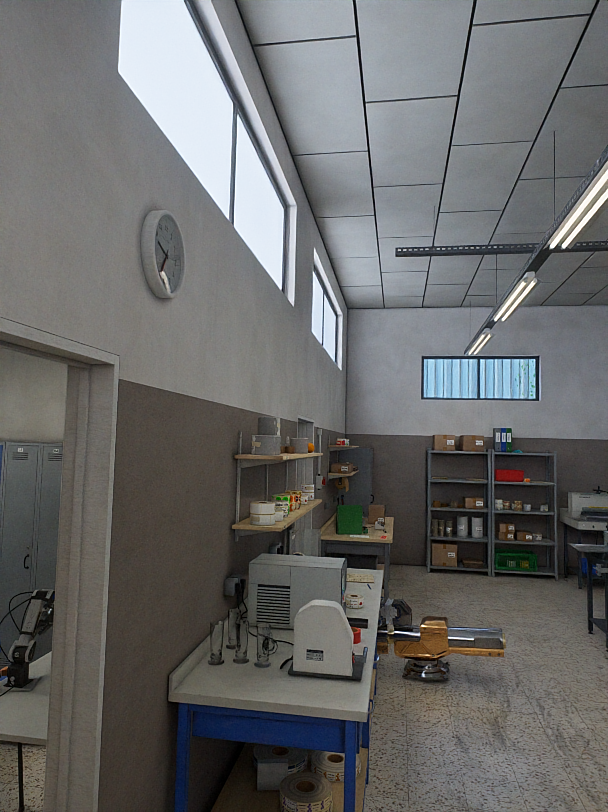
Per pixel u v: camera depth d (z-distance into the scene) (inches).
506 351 354.99
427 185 194.99
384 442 363.12
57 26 56.43
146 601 78.26
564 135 162.00
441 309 363.57
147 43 85.23
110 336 67.57
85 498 67.98
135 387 74.16
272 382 154.66
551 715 158.77
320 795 101.54
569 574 339.26
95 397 68.76
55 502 171.89
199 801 100.71
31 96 52.61
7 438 195.87
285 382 172.43
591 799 120.89
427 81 139.68
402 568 345.59
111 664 68.82
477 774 129.09
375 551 246.35
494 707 162.79
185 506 92.23
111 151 67.25
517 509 332.72
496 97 145.13
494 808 117.03
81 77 60.77
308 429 231.32
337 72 137.07
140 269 75.16
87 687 66.15
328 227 234.89
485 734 147.26
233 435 118.63
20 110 51.12
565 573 331.67
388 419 363.81
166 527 84.73
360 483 326.68
